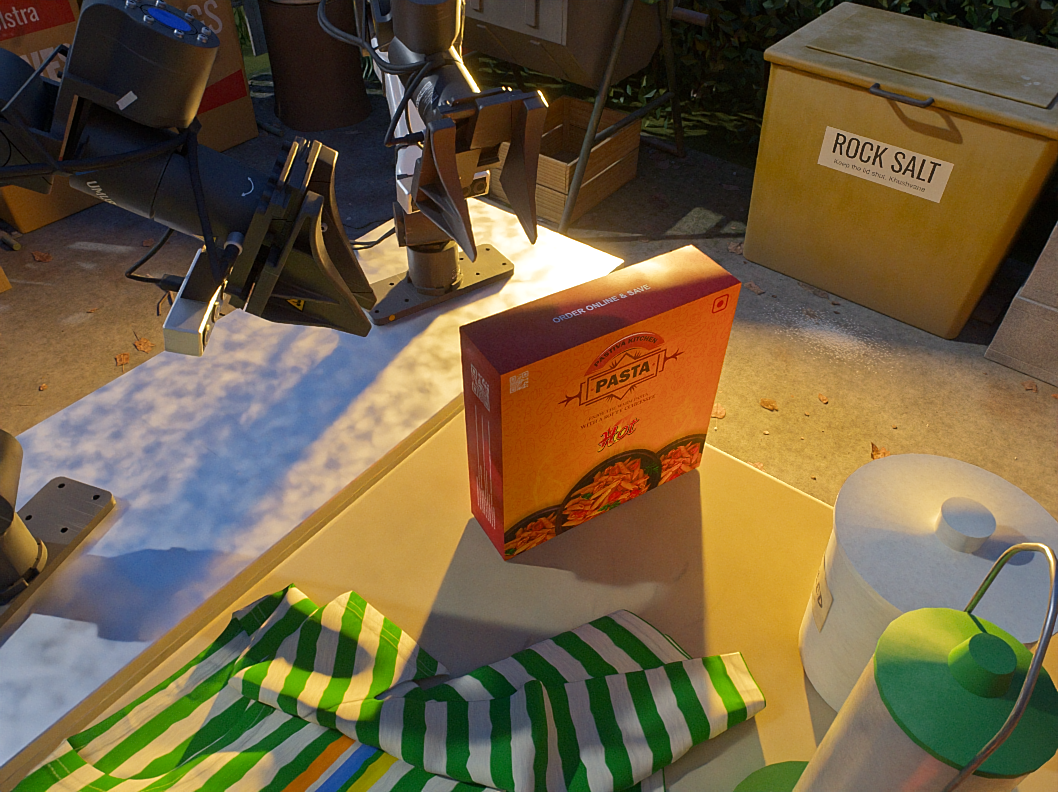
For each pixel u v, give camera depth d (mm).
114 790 533
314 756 548
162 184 486
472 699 580
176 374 882
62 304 2122
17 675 625
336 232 561
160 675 605
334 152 536
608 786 535
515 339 565
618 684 594
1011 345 1936
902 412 1855
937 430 1813
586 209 2479
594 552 691
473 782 536
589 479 674
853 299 2151
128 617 663
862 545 507
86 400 850
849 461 1742
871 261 2054
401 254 1058
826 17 2070
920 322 2064
